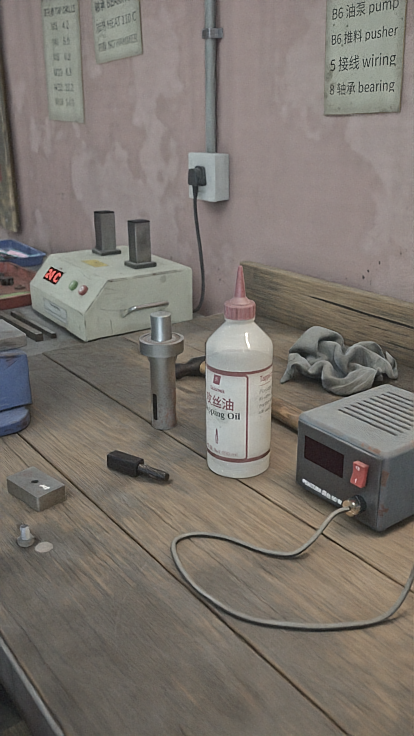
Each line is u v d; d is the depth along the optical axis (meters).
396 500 0.608
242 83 1.236
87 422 0.844
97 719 0.436
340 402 0.683
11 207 2.158
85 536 0.621
